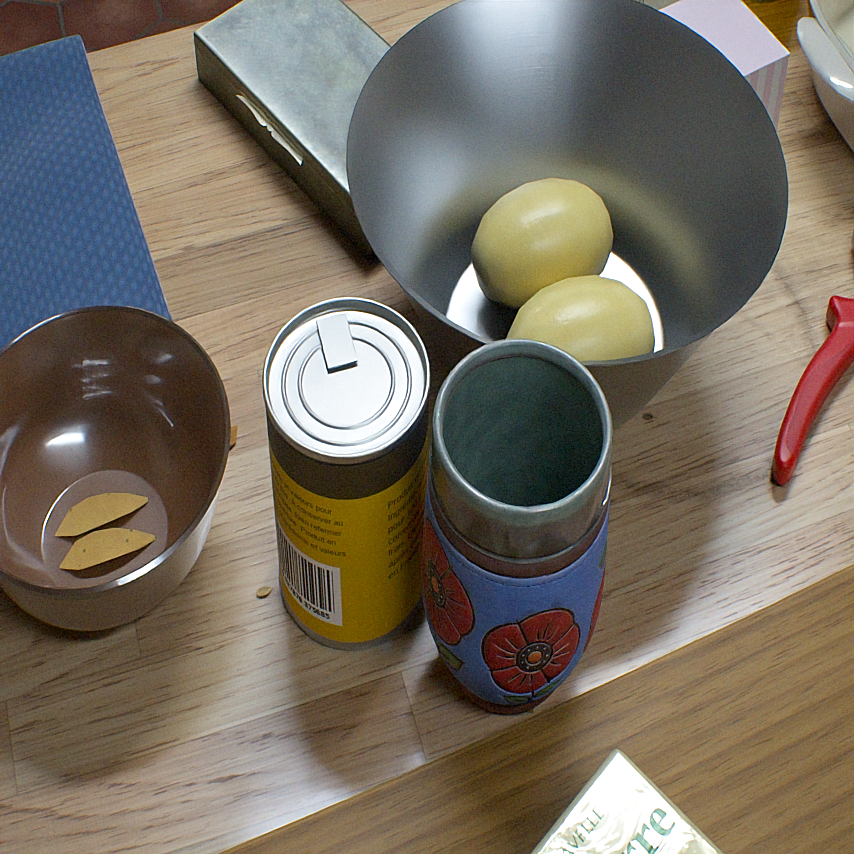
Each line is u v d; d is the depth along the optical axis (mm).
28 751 651
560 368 610
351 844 600
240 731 659
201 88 904
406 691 672
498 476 662
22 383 706
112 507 713
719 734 629
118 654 680
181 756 651
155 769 648
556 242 766
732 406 766
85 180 847
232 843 628
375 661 680
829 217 846
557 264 768
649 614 695
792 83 914
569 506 565
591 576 603
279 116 843
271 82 859
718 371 779
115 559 698
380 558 647
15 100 893
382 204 740
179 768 648
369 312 651
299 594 673
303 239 831
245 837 630
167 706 665
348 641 679
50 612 638
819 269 822
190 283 812
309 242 829
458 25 783
